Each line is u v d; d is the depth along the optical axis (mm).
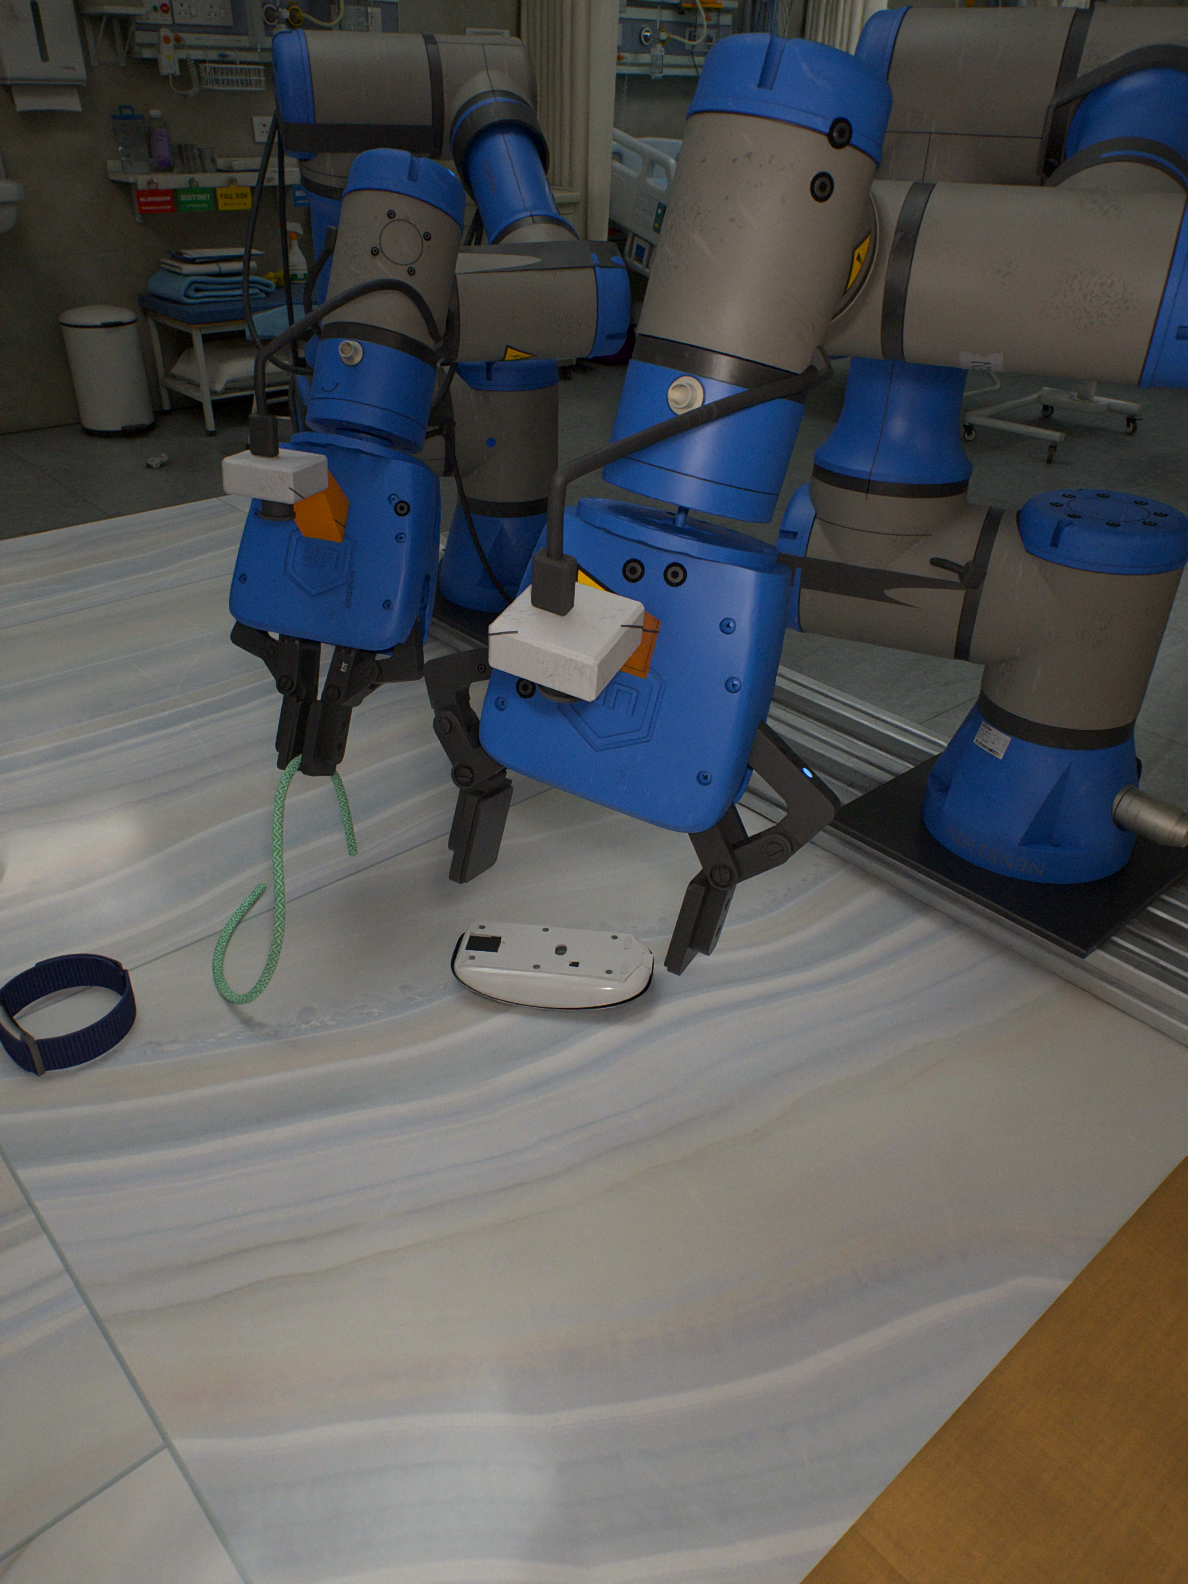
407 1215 517
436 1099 576
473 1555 398
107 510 3611
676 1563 397
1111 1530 405
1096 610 612
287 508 539
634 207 5050
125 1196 523
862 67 342
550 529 324
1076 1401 445
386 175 576
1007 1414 440
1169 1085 594
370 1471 421
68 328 4159
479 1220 515
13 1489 413
